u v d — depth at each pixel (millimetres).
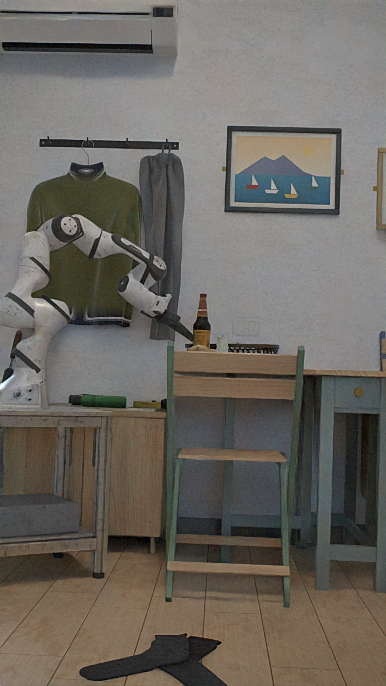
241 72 3646
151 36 3543
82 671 1894
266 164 3612
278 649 2130
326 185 3597
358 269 3582
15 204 3654
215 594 2663
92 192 3577
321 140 3608
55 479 3140
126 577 2849
